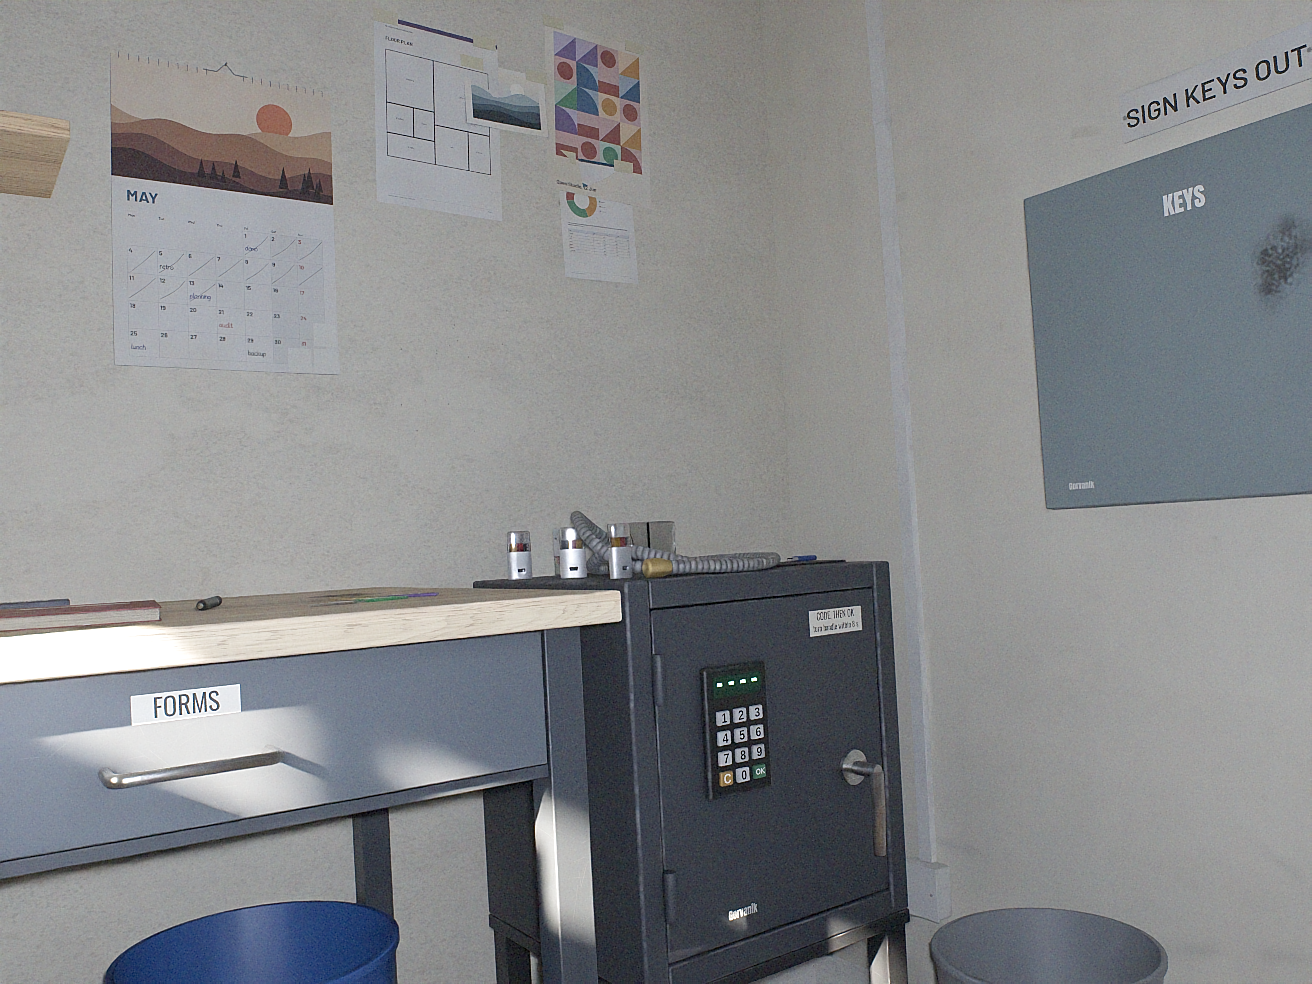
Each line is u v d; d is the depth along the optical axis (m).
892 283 1.771
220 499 1.405
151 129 1.377
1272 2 1.271
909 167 1.756
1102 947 1.447
